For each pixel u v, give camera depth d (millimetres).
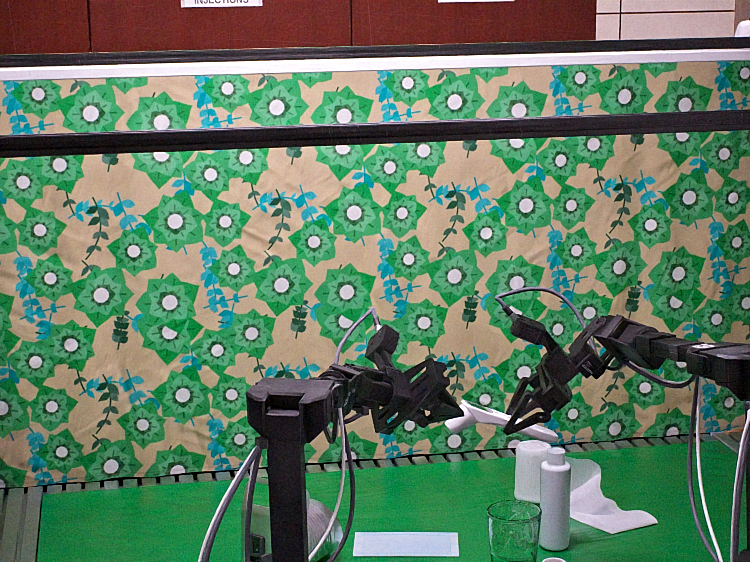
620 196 2760
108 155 2561
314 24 2656
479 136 1446
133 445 2690
